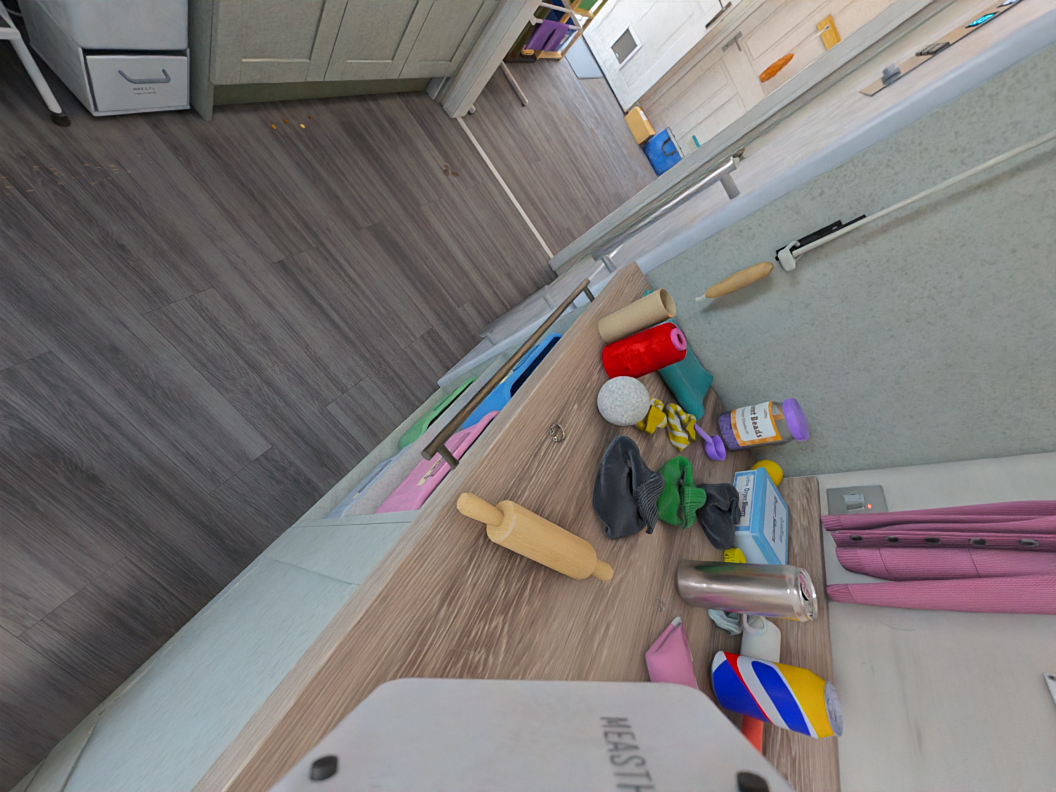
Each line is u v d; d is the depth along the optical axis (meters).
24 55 0.813
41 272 0.831
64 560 0.740
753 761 0.060
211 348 0.999
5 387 0.752
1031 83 0.404
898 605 0.534
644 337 0.488
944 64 0.484
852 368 0.654
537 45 1.903
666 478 0.523
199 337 0.989
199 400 0.952
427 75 1.663
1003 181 0.453
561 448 0.431
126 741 0.410
